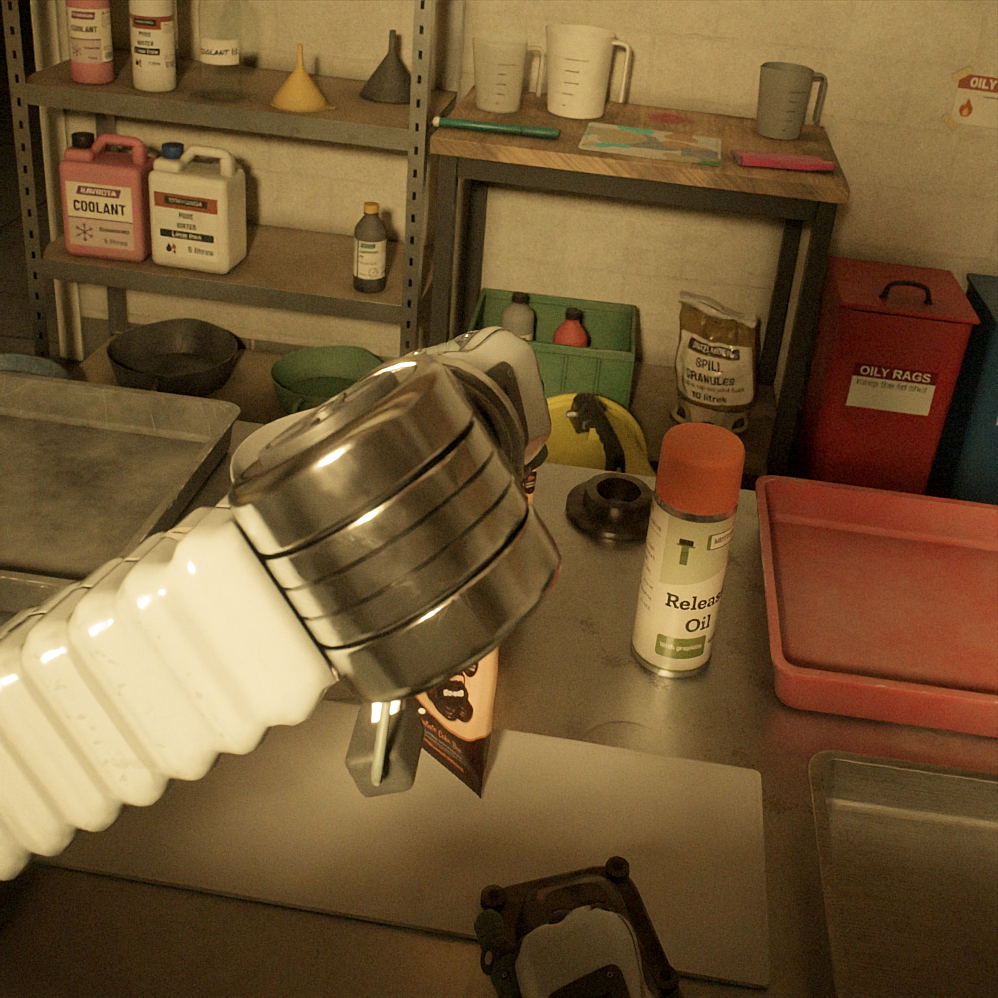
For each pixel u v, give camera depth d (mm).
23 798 306
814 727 893
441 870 736
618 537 1095
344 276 2694
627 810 795
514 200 2871
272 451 291
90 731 299
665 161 2314
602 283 2933
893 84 2673
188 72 2681
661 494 881
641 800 805
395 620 280
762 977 690
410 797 787
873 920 734
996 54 2625
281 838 747
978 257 2813
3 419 1178
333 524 276
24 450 1130
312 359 2969
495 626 284
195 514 331
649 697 905
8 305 3426
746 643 977
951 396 2621
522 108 2597
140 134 2898
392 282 2690
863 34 2636
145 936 680
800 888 756
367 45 2756
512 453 372
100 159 2592
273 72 2763
